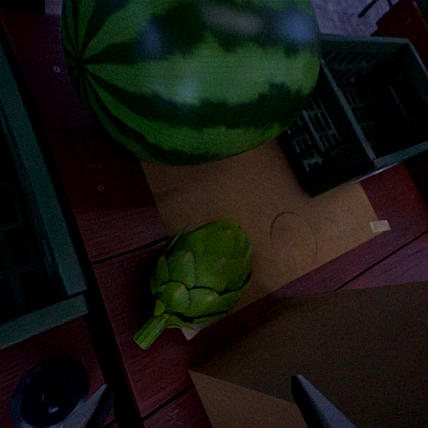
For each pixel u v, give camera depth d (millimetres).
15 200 304
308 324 267
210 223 296
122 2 197
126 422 334
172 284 254
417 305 214
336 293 315
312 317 277
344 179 408
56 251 165
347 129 382
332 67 507
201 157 275
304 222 451
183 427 286
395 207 583
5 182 305
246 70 226
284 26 244
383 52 541
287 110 293
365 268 483
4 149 327
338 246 470
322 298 319
